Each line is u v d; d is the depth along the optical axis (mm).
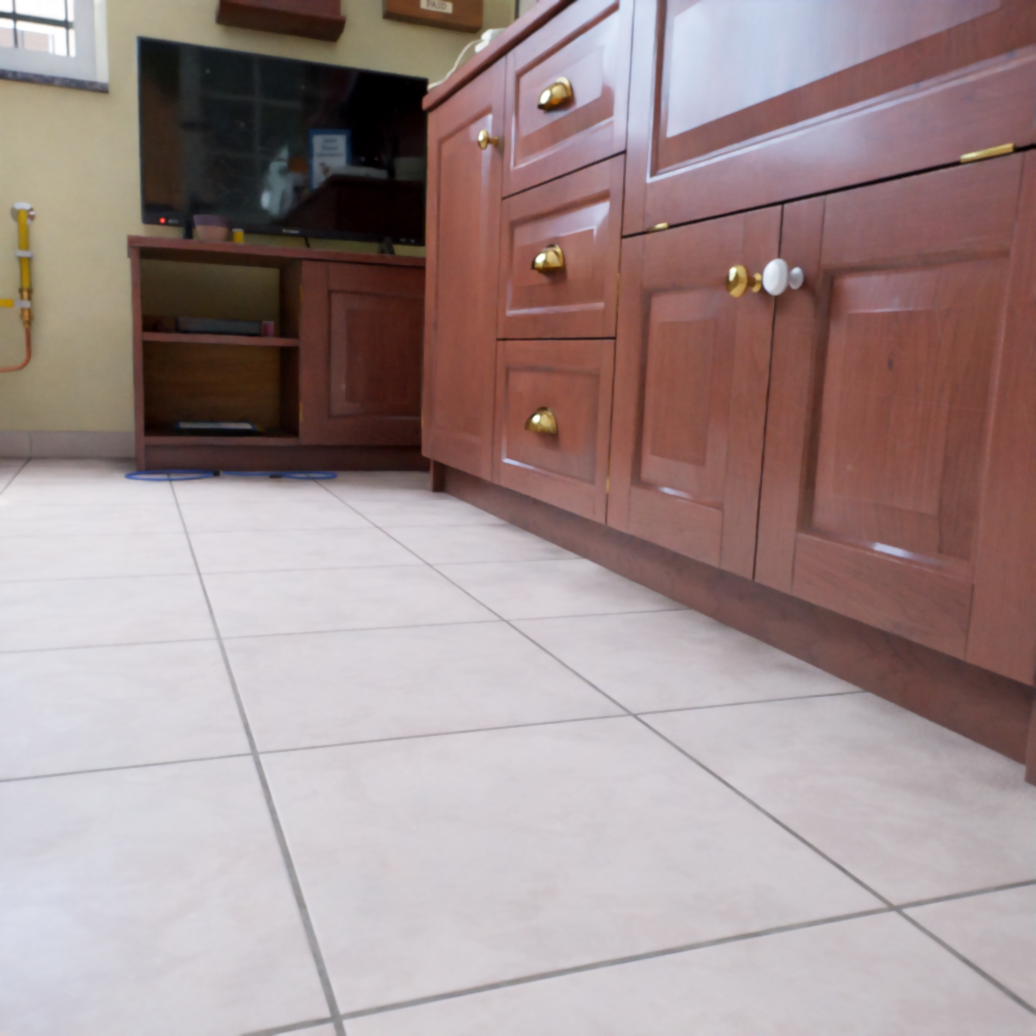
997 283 778
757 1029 480
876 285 900
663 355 1248
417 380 2636
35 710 856
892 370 876
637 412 1318
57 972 504
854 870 634
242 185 2552
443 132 2081
